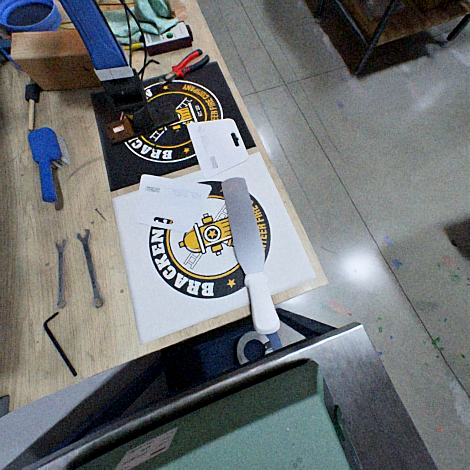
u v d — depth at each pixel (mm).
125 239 505
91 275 475
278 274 477
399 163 1590
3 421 435
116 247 499
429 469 365
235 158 563
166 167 562
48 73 598
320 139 1662
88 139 592
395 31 1653
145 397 887
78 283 476
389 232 1433
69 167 566
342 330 428
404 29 1656
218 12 2119
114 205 531
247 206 521
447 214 1467
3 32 712
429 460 368
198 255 491
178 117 597
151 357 1038
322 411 282
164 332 444
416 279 1341
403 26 1665
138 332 445
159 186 541
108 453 355
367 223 1453
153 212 520
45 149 535
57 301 466
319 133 1679
